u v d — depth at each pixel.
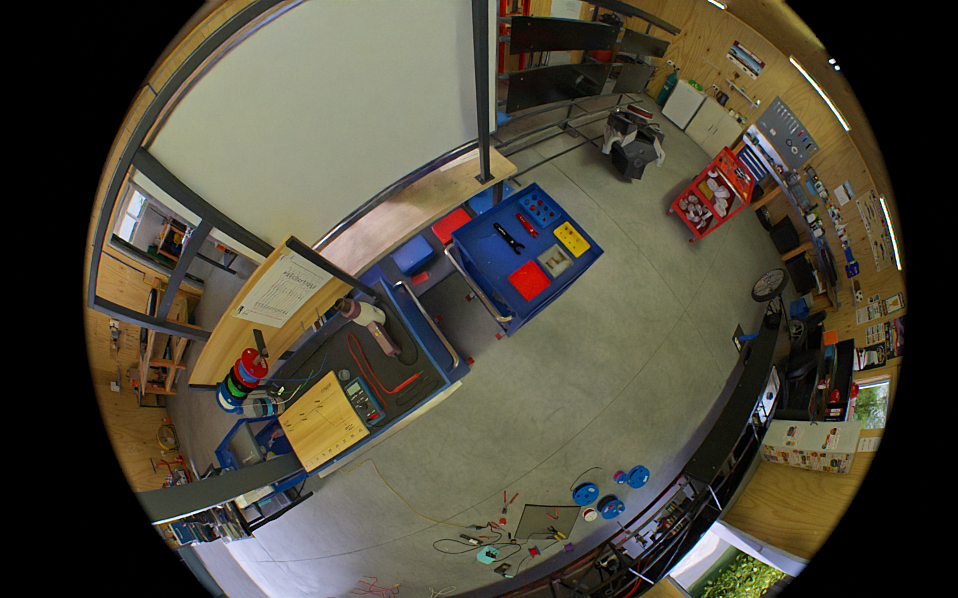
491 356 1.592
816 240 1.108
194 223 0.203
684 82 1.809
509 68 2.651
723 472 0.825
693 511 0.799
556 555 1.105
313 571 0.765
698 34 1.005
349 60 0.246
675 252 1.841
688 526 0.640
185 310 1.295
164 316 0.179
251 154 0.246
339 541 1.038
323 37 0.162
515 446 1.420
